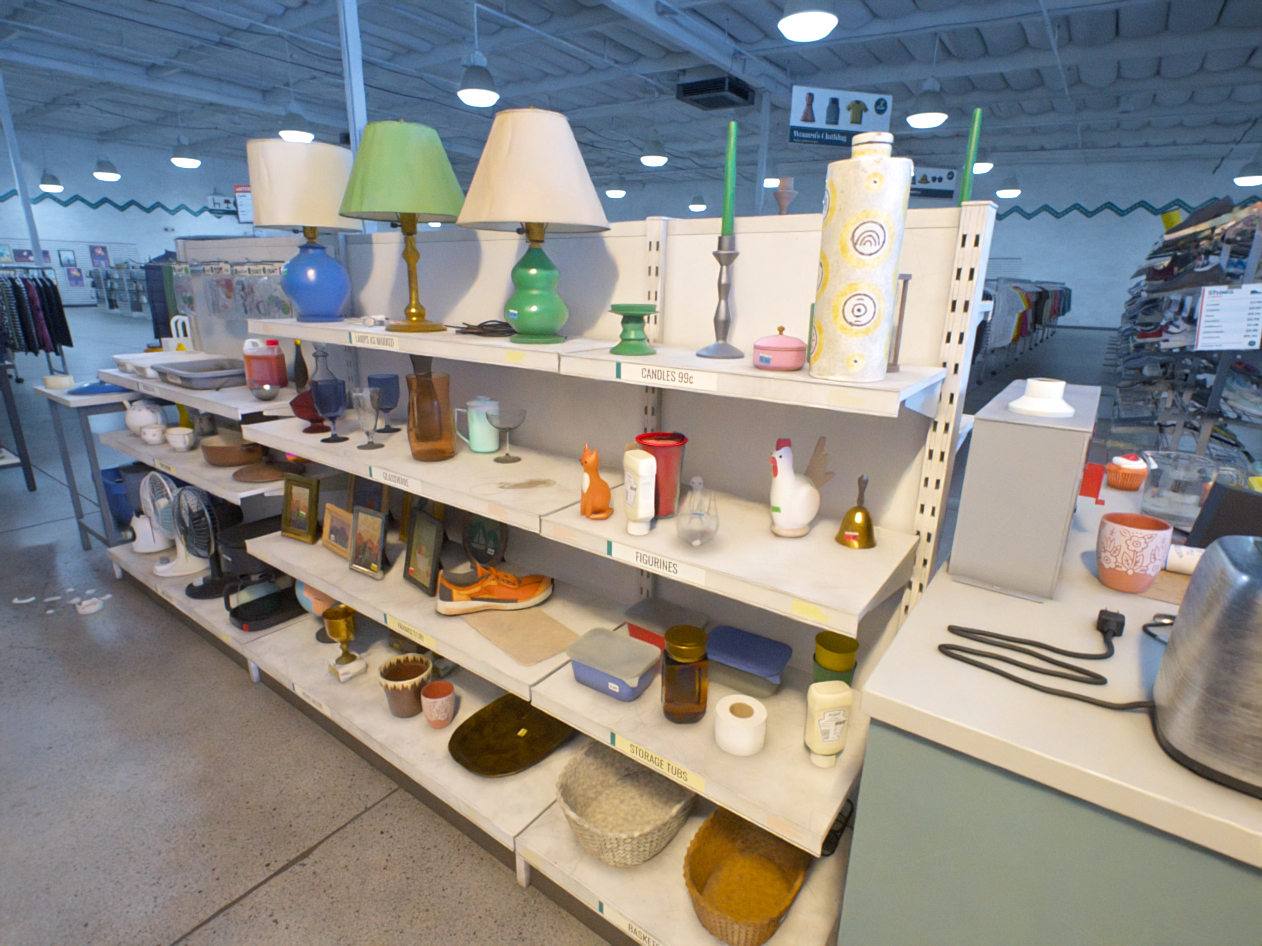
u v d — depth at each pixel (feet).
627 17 31.722
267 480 6.739
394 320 6.230
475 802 4.756
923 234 3.568
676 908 3.981
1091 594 3.027
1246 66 36.177
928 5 30.340
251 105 51.163
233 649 7.158
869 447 4.002
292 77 47.318
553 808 4.715
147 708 6.472
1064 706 2.217
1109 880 2.002
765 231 4.090
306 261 5.839
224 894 4.553
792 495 3.698
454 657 4.755
